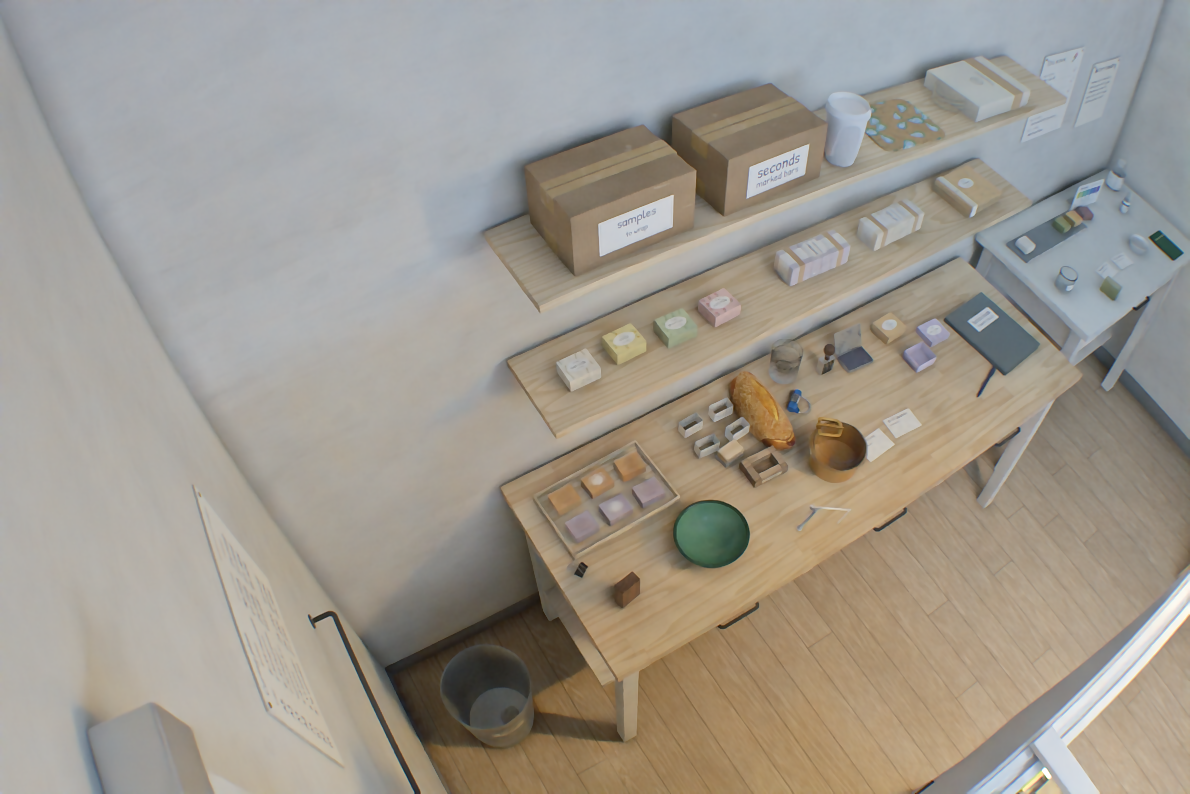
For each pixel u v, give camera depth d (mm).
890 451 2103
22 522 458
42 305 677
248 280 1292
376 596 2195
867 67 1681
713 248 1874
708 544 1968
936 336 2305
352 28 1075
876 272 1883
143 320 1183
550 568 1954
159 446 971
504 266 1585
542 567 2377
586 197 1321
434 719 2493
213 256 1221
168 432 1059
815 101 1683
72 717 401
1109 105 2414
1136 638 935
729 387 2251
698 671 2561
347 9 1048
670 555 1961
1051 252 2434
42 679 387
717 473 2091
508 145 1382
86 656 468
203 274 1233
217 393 1420
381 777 1379
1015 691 2415
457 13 1145
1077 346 2313
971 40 1785
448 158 1337
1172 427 2940
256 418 1517
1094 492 2846
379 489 1872
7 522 433
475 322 1654
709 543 1970
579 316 1806
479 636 2665
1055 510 2815
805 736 2404
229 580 1018
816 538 1966
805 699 2478
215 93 1030
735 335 1780
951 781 1217
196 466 1158
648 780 2352
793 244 1946
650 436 2167
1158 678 2356
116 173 1022
